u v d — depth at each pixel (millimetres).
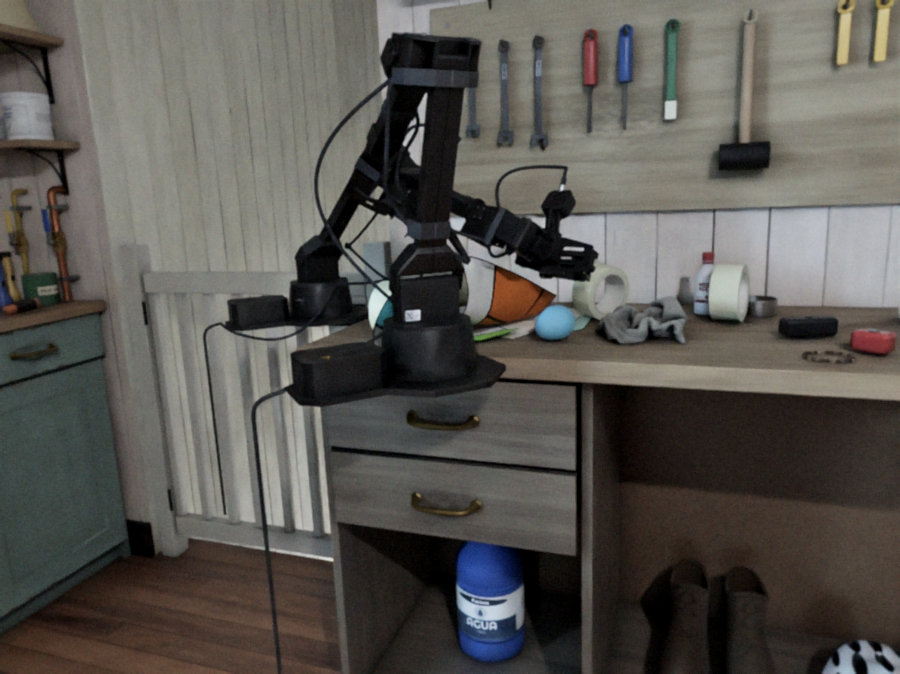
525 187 1501
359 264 3436
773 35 1283
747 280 1247
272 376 1889
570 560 1645
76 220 1983
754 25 1256
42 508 1845
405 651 1483
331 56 3110
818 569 1452
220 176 2403
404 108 912
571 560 1644
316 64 2989
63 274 1973
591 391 1042
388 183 1094
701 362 963
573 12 1393
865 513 1397
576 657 1442
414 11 1521
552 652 1461
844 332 1112
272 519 2774
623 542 1589
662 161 1395
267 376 2709
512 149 1493
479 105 1498
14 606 1775
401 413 1140
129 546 2162
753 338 1096
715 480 1486
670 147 1384
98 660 1675
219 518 2094
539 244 1096
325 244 1372
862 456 1376
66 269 1978
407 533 1581
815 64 1270
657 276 1464
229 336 2477
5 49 1885
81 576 2028
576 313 1349
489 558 1403
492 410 1082
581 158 1448
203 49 2303
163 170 2143
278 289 1814
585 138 1436
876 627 1437
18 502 1778
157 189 2121
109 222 1950
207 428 2378
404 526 1185
